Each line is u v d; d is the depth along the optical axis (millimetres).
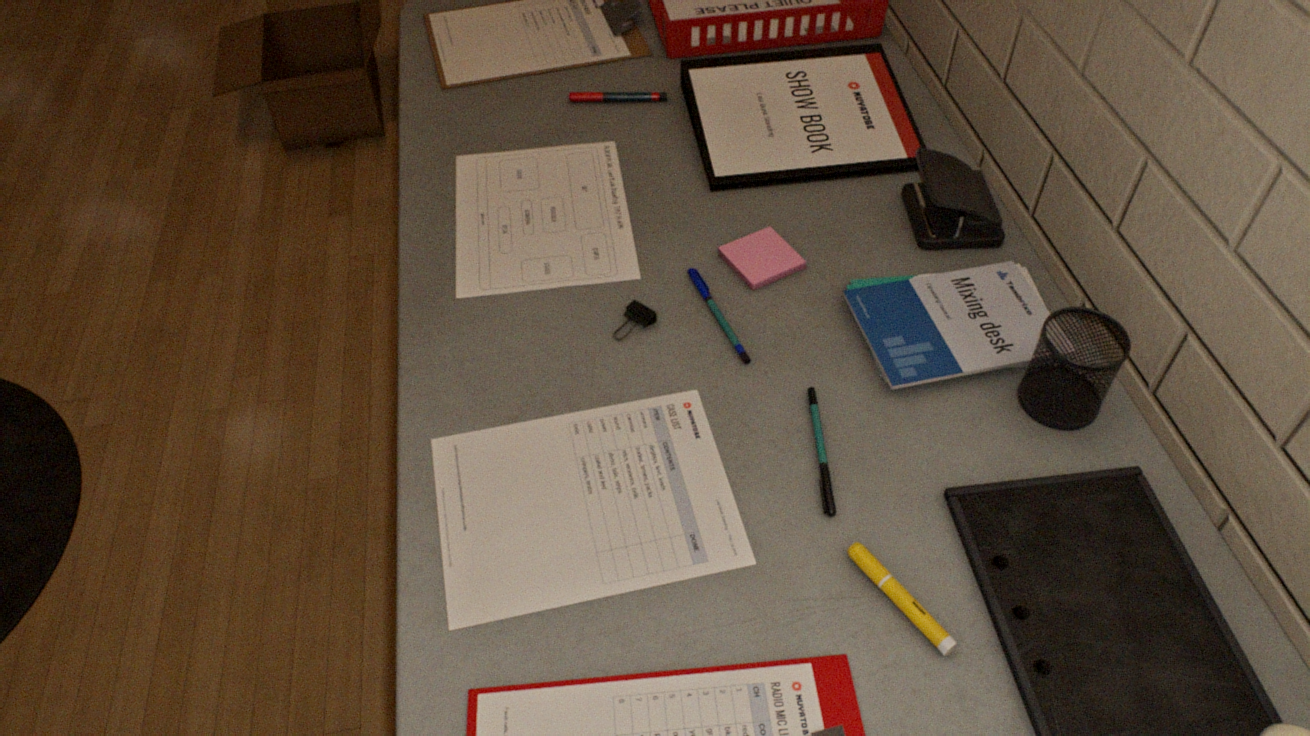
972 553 871
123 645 1625
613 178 1262
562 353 1056
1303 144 790
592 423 990
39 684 1580
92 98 2732
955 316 1065
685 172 1269
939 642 813
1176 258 968
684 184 1252
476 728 779
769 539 897
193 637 1633
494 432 983
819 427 973
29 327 2128
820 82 1349
